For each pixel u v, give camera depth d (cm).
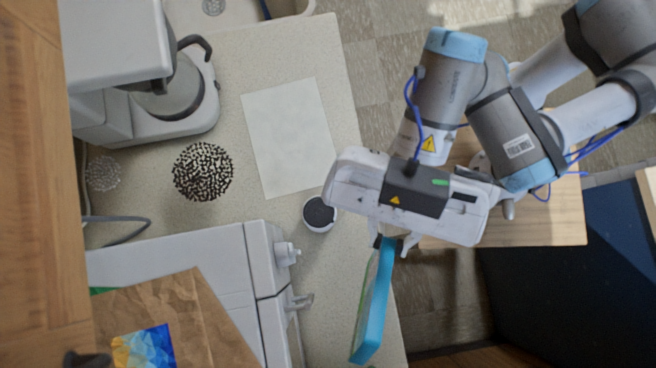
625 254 89.5
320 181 88.7
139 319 58.6
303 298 77.7
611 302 97.0
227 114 90.9
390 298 85.5
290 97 91.3
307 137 90.0
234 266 59.9
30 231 32.3
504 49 189.1
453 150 91.0
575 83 186.8
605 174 103.2
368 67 188.3
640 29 50.3
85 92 69.4
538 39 189.6
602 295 99.8
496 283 163.1
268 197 88.3
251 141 90.0
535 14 191.3
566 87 186.5
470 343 170.3
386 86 187.0
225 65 92.4
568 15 57.1
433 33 42.9
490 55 49.5
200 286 59.3
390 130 184.3
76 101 66.1
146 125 86.0
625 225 87.9
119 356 58.0
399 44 189.6
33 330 30.4
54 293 33.2
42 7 38.9
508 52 188.9
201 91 86.6
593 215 97.6
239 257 60.1
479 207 48.8
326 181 51.2
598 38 54.0
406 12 191.7
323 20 93.7
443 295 174.7
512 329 156.1
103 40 59.8
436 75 43.1
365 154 50.8
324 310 85.3
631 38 50.9
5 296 28.8
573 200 89.4
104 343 58.2
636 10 50.4
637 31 50.5
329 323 84.9
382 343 84.3
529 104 48.4
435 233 51.2
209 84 87.1
